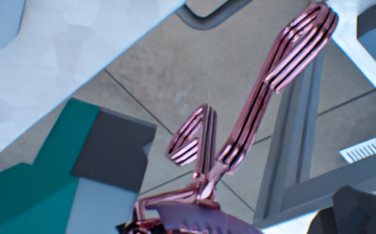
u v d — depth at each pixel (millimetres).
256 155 1412
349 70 1117
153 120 1449
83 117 64
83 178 55
